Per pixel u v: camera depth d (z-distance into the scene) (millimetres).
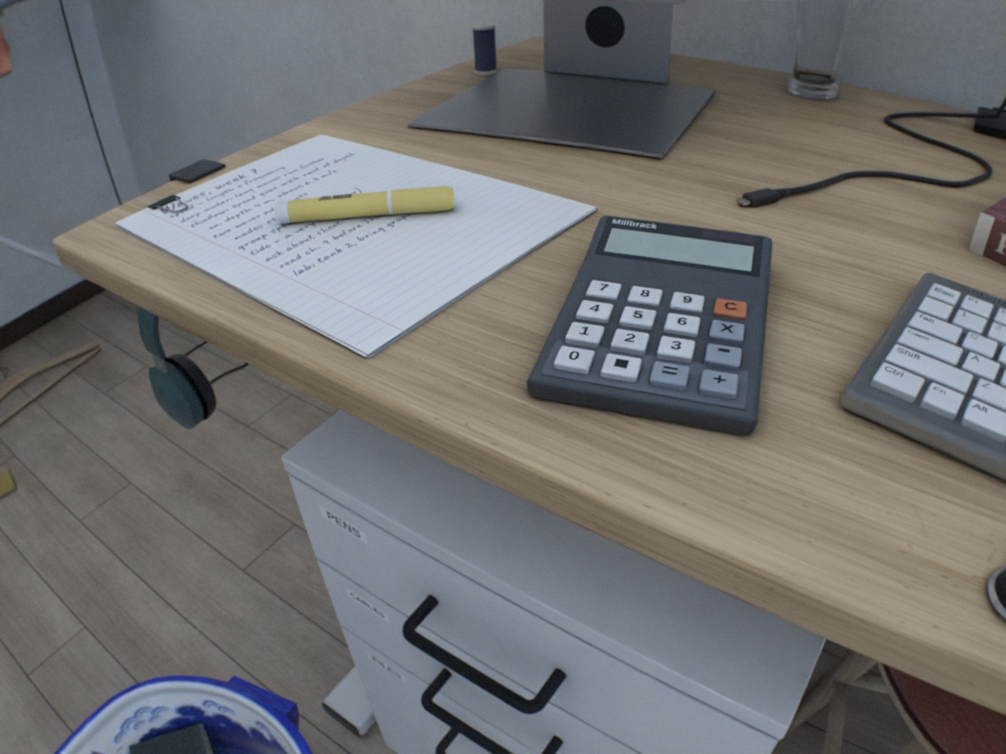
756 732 378
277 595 1119
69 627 1062
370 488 516
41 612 1083
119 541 1210
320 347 371
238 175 568
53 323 1820
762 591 256
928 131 623
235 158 611
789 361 347
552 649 458
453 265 428
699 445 303
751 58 840
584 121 624
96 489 1315
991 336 329
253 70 1385
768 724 367
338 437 561
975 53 684
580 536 475
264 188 541
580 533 477
